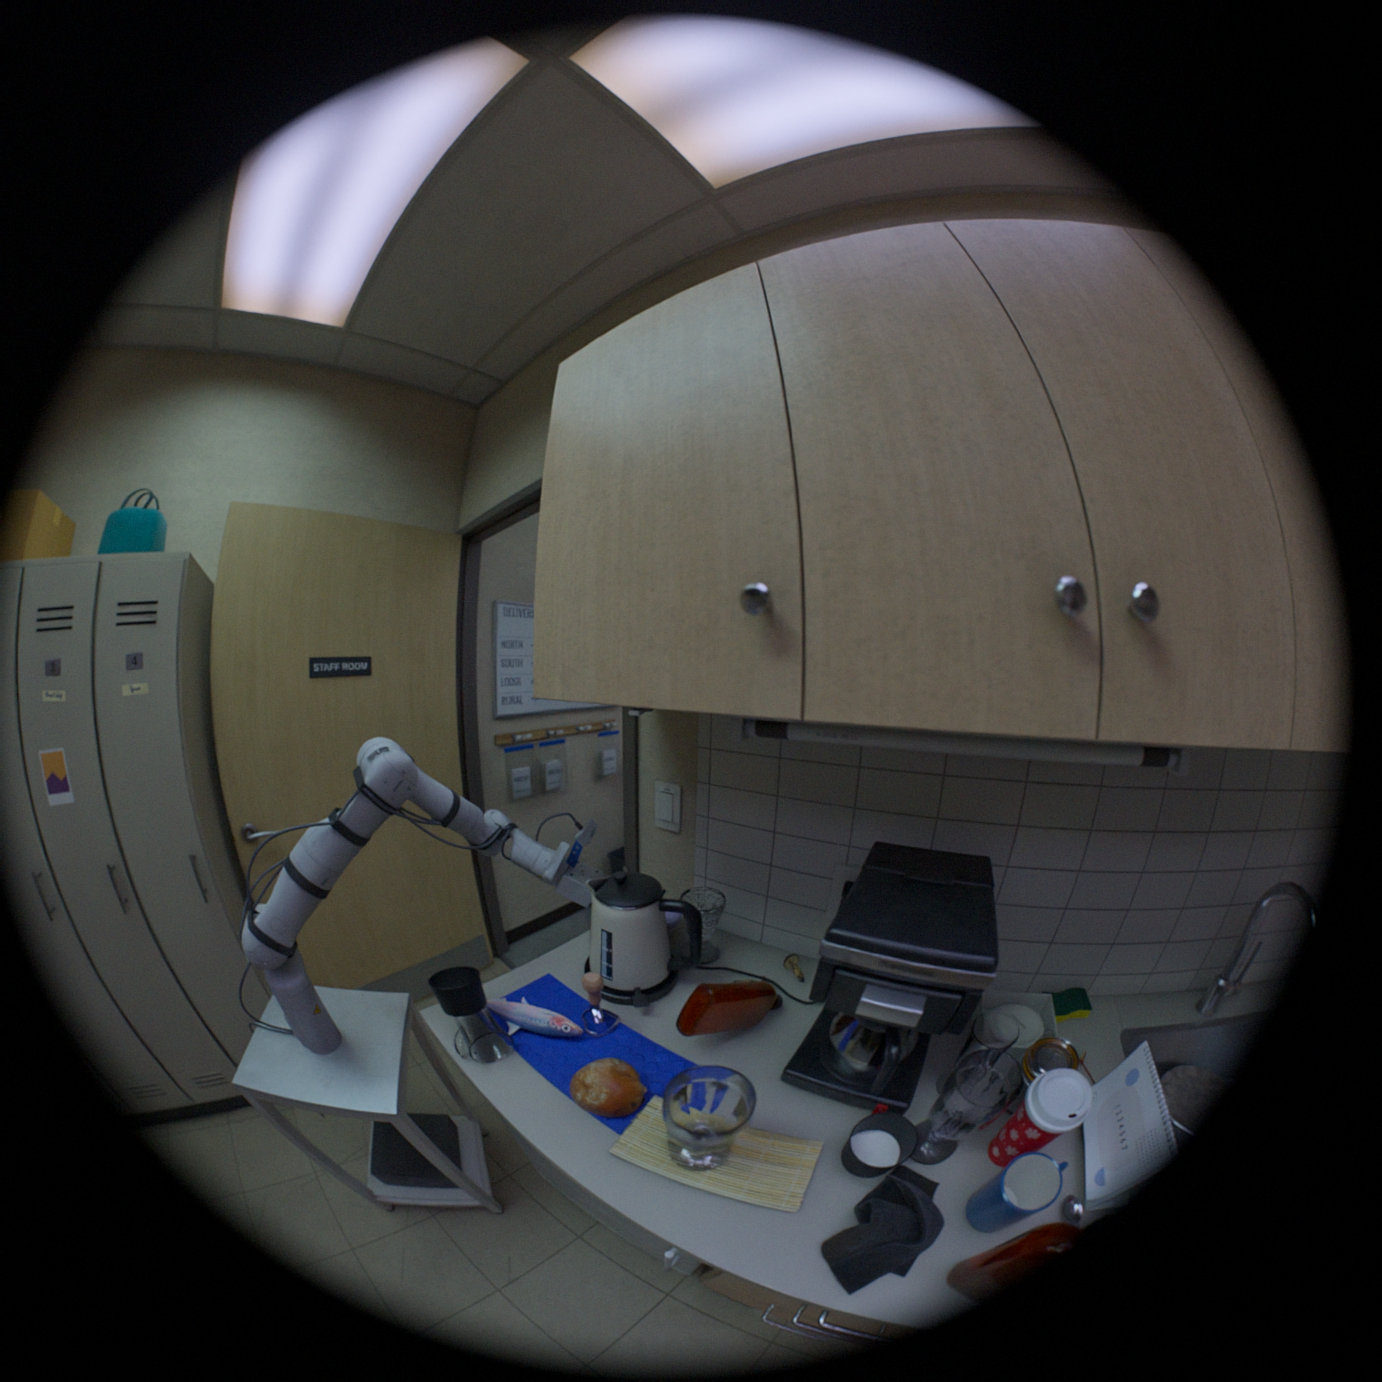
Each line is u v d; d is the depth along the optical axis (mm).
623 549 512
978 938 270
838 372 311
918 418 272
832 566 351
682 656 464
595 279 790
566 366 586
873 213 362
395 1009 543
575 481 569
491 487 1345
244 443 670
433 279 626
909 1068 311
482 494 1392
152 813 365
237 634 739
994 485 240
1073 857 371
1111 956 275
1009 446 221
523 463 1203
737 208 477
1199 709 118
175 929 342
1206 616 105
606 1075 353
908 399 273
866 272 249
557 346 1101
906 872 427
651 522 481
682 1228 142
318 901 417
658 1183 211
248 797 772
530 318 946
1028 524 226
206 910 449
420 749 1380
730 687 429
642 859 947
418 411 1248
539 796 2003
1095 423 150
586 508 554
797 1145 247
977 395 226
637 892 610
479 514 1401
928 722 305
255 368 567
